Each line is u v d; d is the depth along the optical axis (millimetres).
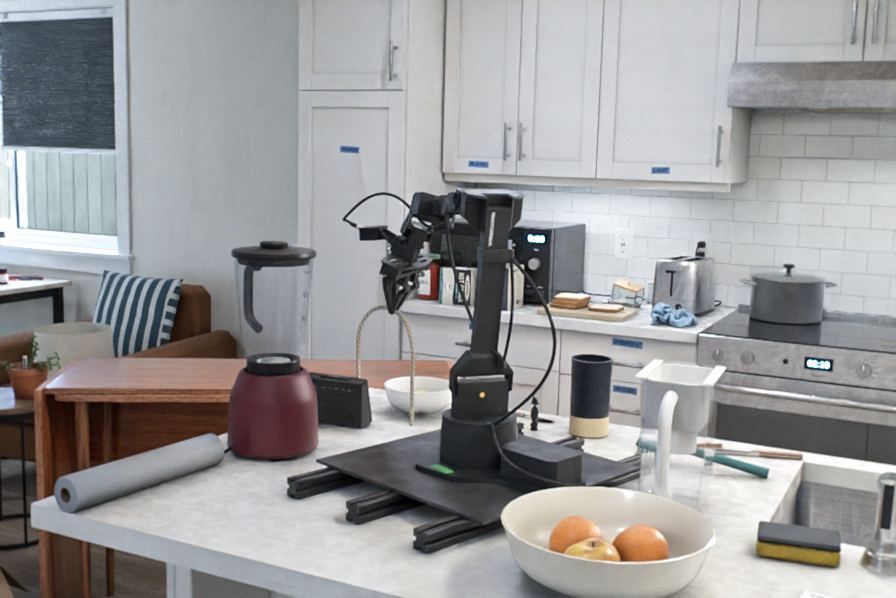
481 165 3827
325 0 3732
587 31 3585
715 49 3402
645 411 1544
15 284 5037
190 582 1542
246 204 4750
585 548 1263
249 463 1788
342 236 3815
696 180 3472
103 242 5304
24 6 5234
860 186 3537
